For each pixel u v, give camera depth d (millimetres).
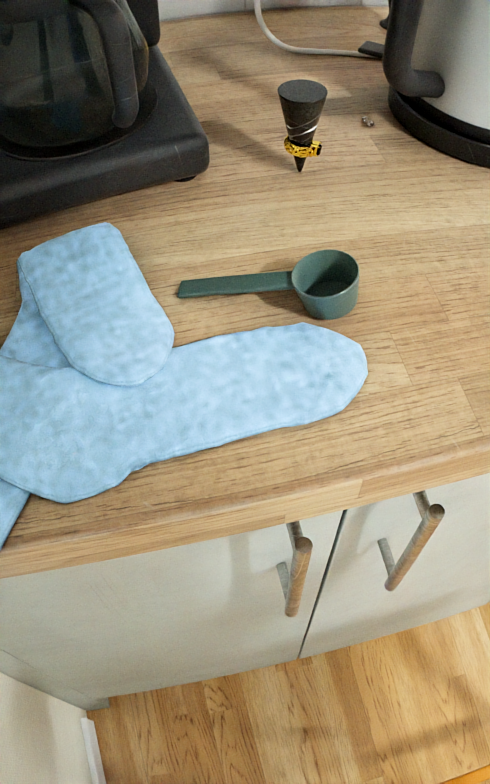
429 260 425
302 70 569
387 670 1125
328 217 446
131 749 1037
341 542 536
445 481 372
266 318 394
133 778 1007
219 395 355
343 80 560
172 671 861
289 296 404
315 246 429
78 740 957
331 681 1115
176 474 338
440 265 423
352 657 1139
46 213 434
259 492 333
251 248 427
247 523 349
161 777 1011
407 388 368
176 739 1051
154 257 422
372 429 354
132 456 335
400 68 420
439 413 360
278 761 1033
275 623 735
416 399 364
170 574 504
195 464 341
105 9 312
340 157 487
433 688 1104
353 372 365
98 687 868
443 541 619
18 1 320
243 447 347
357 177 473
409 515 523
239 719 1075
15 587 458
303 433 352
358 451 346
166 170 441
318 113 417
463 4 399
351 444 348
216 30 624
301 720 1075
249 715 1079
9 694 709
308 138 438
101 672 779
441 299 406
